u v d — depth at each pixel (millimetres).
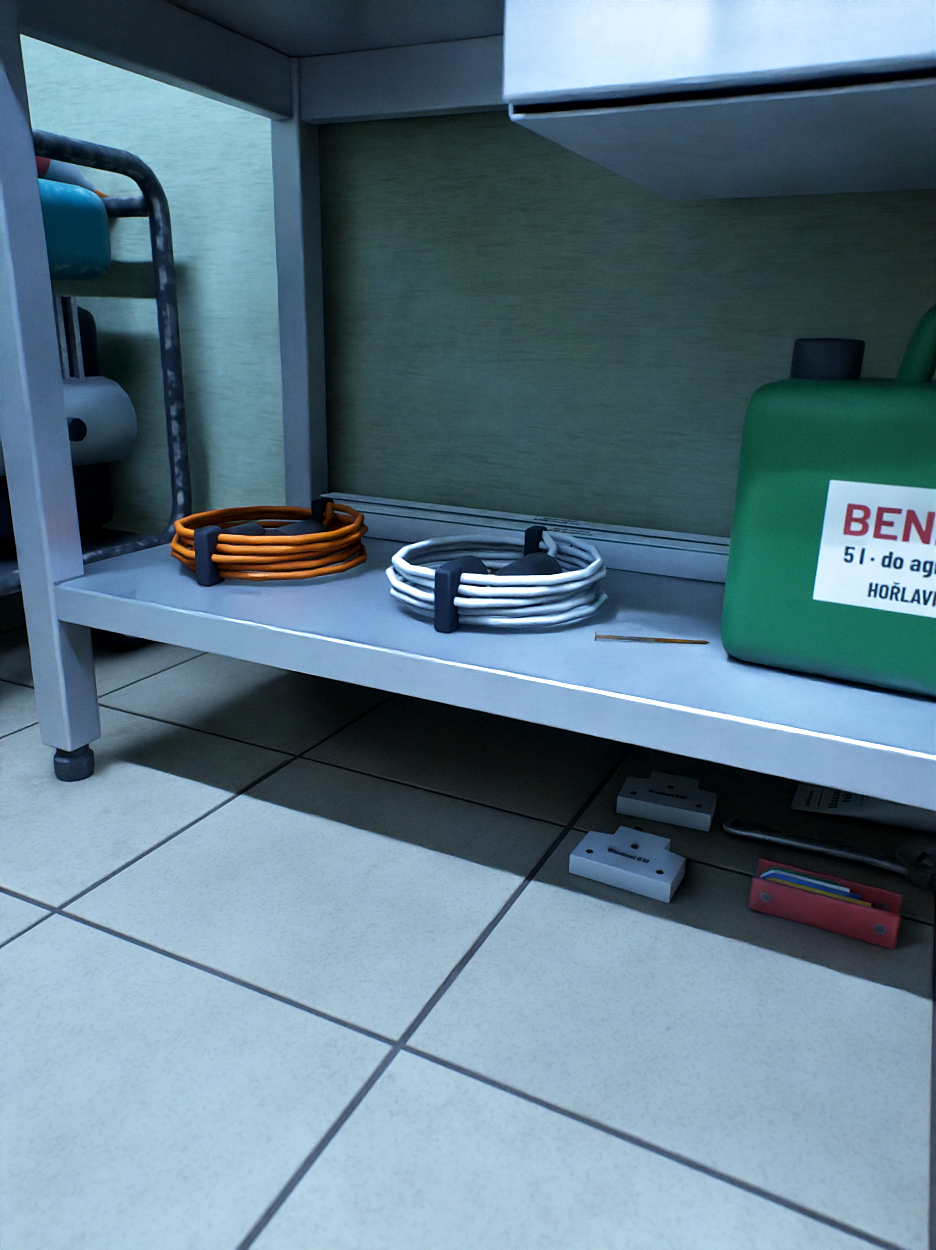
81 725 883
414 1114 530
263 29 925
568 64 520
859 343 627
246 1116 526
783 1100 547
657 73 501
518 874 762
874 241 872
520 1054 575
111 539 1266
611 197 965
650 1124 528
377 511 1028
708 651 699
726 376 961
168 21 858
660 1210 477
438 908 715
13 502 817
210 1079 551
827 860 796
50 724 877
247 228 1168
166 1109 530
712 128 573
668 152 651
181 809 850
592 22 509
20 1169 492
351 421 1176
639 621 767
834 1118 536
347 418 1177
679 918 711
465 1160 502
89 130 1235
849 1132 527
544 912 714
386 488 1179
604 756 978
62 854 776
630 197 957
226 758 952
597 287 995
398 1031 590
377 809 858
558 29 517
